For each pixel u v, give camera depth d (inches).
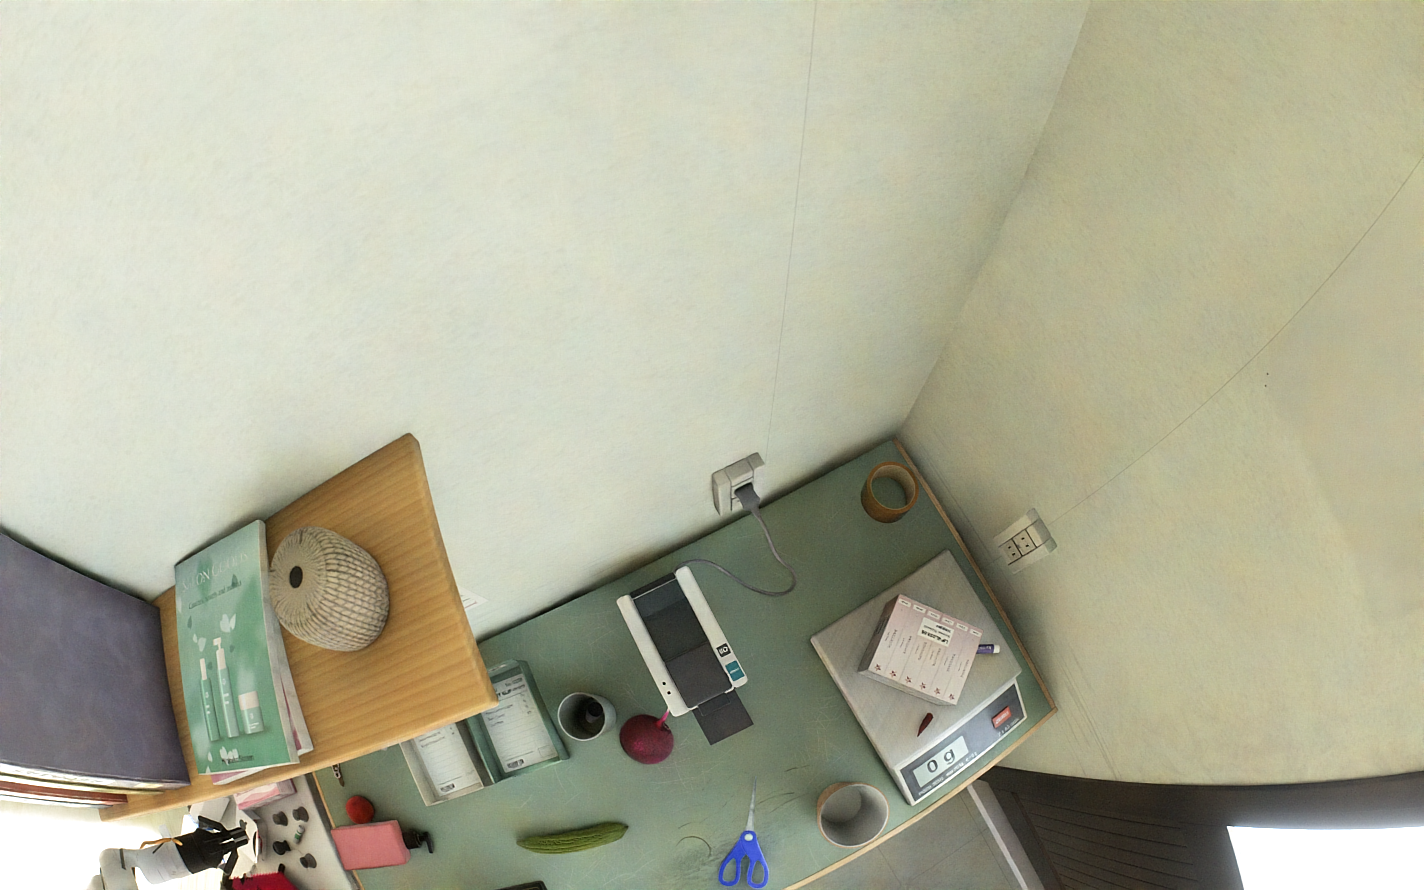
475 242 10.78
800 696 31.40
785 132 12.42
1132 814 26.80
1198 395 14.88
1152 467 18.46
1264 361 11.35
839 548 35.48
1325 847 8.41
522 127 9.03
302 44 4.81
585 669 31.97
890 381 30.63
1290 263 8.97
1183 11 7.81
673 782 28.97
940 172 16.48
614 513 26.96
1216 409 14.18
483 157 9.12
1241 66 7.18
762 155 12.81
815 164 13.89
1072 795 31.60
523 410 16.76
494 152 9.17
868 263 19.43
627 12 7.85
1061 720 31.25
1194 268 12.99
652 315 16.25
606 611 33.64
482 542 22.48
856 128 13.25
